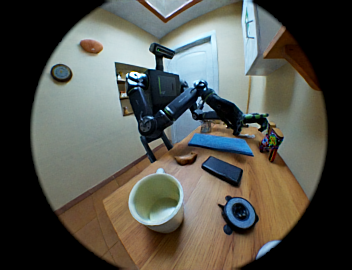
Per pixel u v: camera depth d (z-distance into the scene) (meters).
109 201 0.144
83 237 0.296
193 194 0.173
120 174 1.101
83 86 0.582
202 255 0.065
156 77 0.449
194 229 0.103
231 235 0.082
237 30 0.609
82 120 0.642
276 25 0.119
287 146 0.206
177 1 0.558
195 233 0.096
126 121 1.128
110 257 0.244
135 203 0.093
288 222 0.063
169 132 1.987
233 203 0.124
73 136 0.578
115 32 0.632
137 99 0.348
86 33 0.411
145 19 0.720
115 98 0.926
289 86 0.198
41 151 0.327
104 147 0.892
